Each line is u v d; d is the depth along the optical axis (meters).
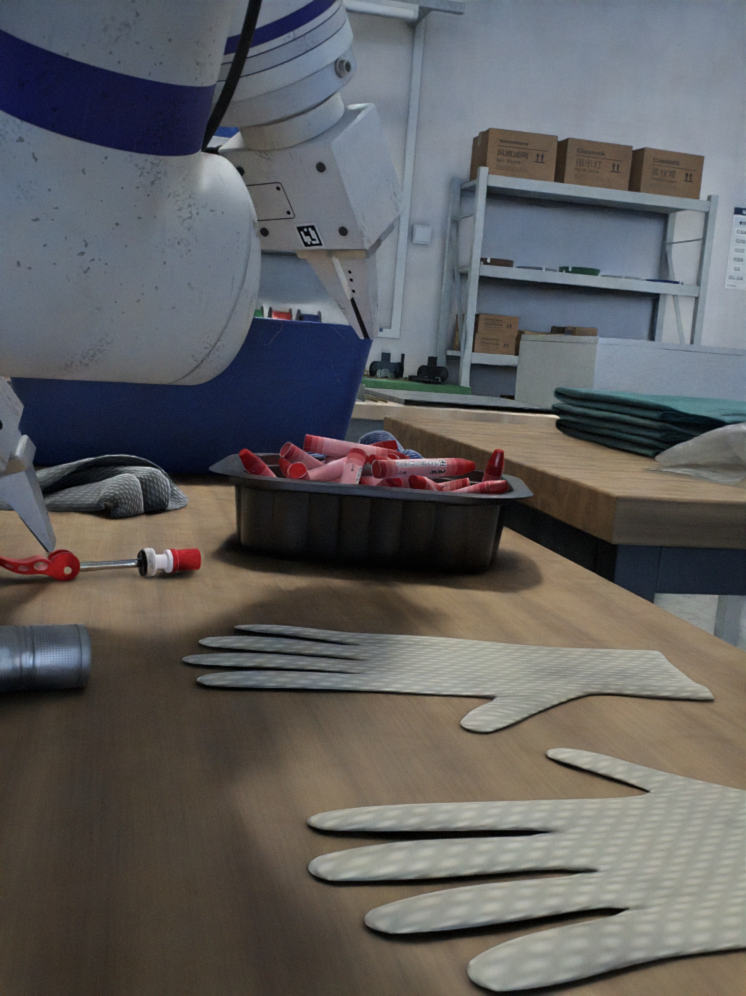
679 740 0.469
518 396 3.603
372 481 0.825
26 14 0.382
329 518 0.764
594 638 0.630
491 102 5.516
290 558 0.774
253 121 0.637
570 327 5.415
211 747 0.418
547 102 5.579
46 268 0.408
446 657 0.558
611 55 5.614
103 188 0.408
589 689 0.524
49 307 0.415
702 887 0.333
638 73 5.661
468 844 0.343
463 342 5.207
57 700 0.456
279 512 0.766
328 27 0.621
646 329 5.897
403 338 5.609
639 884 0.330
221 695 0.479
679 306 5.918
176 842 0.339
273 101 0.628
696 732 0.481
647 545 0.906
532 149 5.188
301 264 5.435
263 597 0.664
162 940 0.284
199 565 0.704
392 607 0.665
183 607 0.625
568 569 0.830
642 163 5.319
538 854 0.343
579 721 0.483
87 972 0.267
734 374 3.140
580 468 1.085
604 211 5.682
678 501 0.903
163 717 0.446
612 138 5.685
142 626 0.578
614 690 0.526
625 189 5.333
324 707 0.474
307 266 5.443
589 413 1.435
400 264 5.527
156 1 0.381
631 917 0.309
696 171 5.408
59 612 0.593
